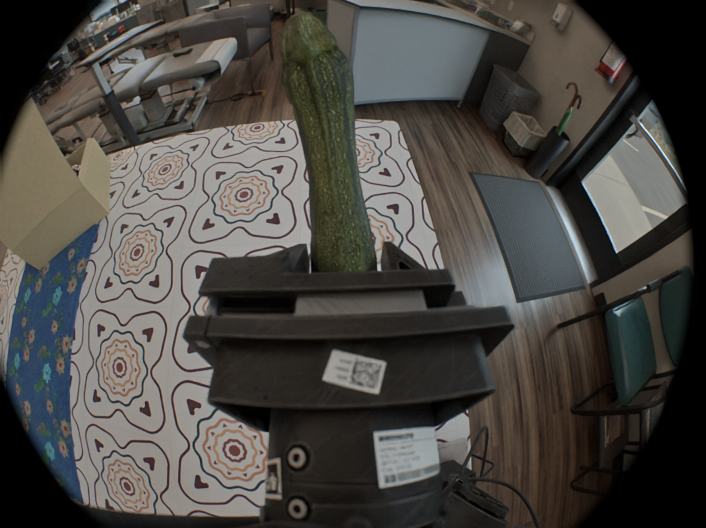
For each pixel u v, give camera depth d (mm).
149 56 2741
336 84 89
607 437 712
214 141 523
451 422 316
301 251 119
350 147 109
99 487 203
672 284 577
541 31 1134
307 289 79
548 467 831
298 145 521
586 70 917
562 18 821
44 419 223
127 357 318
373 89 1614
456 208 1475
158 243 407
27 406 218
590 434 882
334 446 53
